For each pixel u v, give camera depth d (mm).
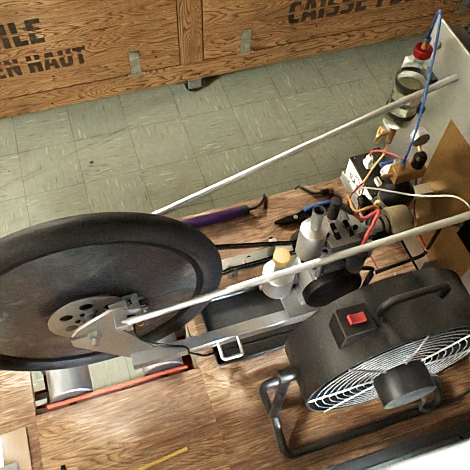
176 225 875
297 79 2620
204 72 2416
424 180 1134
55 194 2243
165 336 1166
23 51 2068
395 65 2687
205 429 1177
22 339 1006
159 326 1142
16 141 2381
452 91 978
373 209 950
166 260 937
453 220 843
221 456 1150
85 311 955
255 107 2520
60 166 2317
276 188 2286
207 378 1234
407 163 1035
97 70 2237
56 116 2461
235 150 2386
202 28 2235
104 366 1880
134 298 975
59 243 791
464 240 1003
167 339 1258
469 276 1068
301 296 1131
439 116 1032
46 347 1061
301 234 872
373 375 909
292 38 2412
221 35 2284
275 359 1261
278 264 1048
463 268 1080
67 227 789
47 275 863
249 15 2246
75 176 2292
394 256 1409
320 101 2549
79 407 1195
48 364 1114
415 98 958
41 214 2191
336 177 2323
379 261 1401
